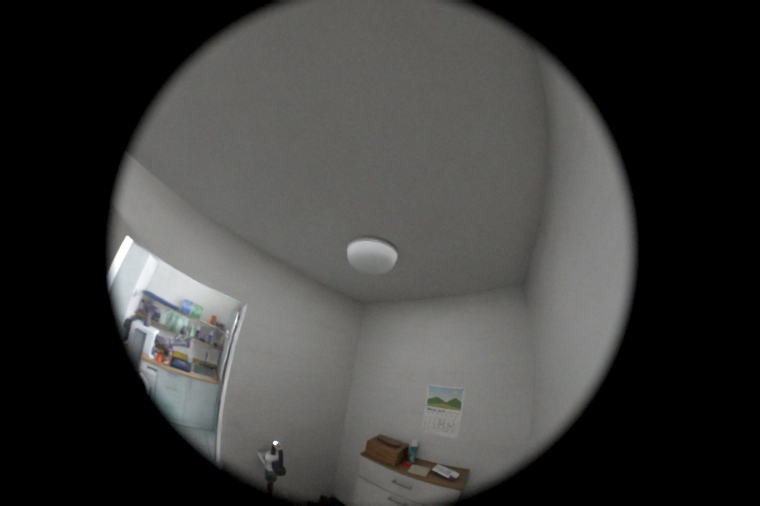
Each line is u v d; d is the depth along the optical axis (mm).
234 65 200
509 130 293
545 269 545
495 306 1079
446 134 358
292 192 611
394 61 230
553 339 444
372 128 379
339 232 804
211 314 1928
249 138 406
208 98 258
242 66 210
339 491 670
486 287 1140
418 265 975
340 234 817
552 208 383
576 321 277
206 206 737
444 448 678
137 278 847
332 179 542
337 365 1403
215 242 855
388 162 463
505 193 459
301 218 747
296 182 566
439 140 376
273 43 179
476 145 360
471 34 140
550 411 297
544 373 483
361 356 1571
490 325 1035
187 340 1078
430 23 143
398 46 199
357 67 248
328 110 343
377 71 254
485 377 855
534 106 214
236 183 580
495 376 816
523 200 458
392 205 611
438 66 222
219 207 736
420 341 1317
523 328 861
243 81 247
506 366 806
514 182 415
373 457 718
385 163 468
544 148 288
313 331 1322
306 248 993
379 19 150
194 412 867
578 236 260
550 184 349
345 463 899
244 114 333
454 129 341
